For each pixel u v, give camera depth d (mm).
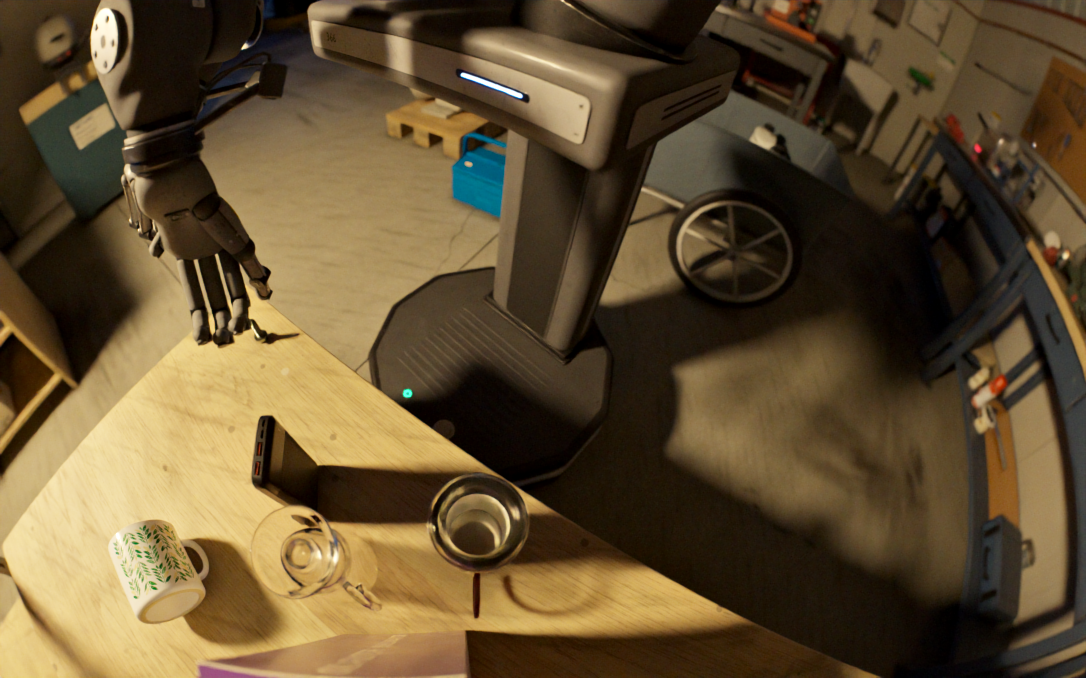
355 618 347
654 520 986
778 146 1122
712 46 334
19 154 1393
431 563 388
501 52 266
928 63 1906
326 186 1806
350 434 471
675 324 1393
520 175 733
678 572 897
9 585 598
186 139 221
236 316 318
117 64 161
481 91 302
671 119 300
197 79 218
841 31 2417
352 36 368
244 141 2120
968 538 633
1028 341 864
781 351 1340
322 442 462
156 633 295
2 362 1001
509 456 834
